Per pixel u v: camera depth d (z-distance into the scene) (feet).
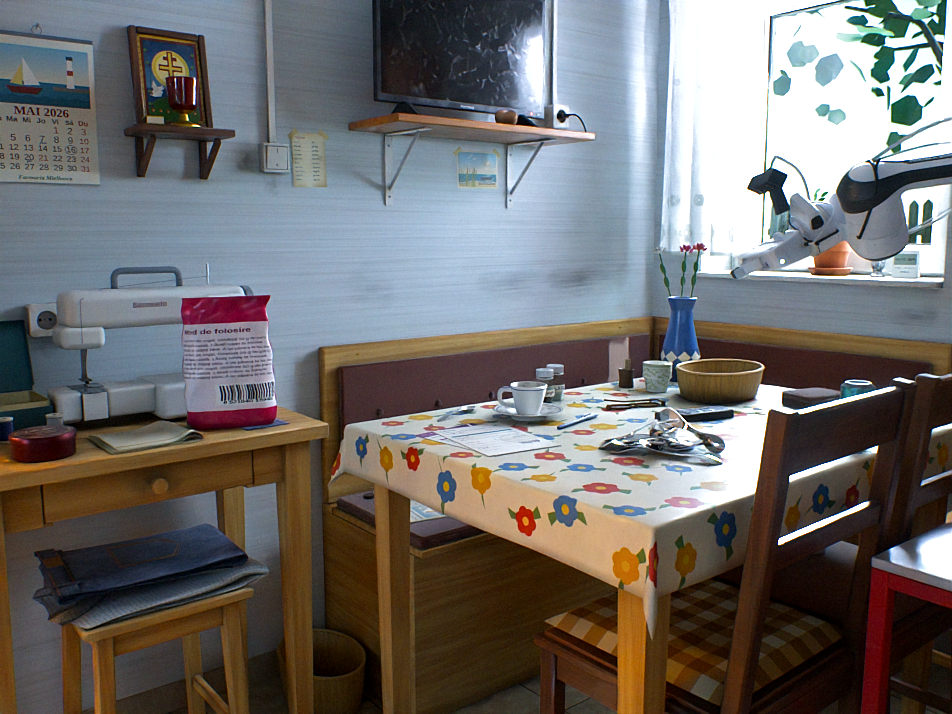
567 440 5.032
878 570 4.141
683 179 8.871
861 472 4.609
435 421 5.553
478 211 7.975
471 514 4.471
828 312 8.034
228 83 6.360
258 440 5.216
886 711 4.693
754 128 8.326
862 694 4.261
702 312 9.161
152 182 6.092
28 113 5.526
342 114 6.982
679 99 8.924
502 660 6.854
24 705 5.917
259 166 6.566
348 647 6.964
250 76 6.461
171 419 5.553
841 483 4.481
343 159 7.033
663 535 3.572
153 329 6.209
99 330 5.318
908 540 4.381
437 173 7.638
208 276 5.925
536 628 7.061
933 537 4.422
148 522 6.335
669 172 9.032
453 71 7.122
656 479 4.224
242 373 5.336
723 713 3.827
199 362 5.278
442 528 6.322
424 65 6.936
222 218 6.444
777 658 4.213
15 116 5.481
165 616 4.997
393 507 5.429
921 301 7.352
